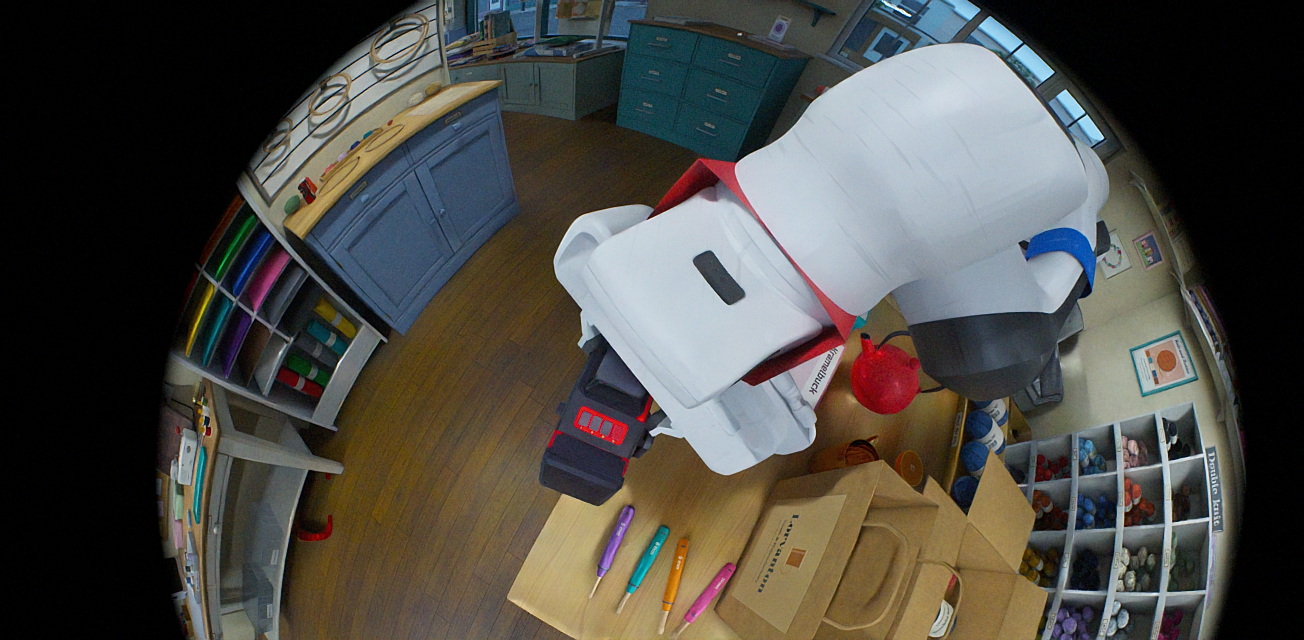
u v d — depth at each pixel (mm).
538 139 1331
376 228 569
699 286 97
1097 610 702
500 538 1088
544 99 1214
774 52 700
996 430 588
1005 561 437
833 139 62
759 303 107
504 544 1089
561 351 1228
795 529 377
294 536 711
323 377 787
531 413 1173
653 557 445
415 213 695
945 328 135
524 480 1138
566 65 906
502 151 825
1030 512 450
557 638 1086
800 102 1246
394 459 1002
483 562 1058
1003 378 124
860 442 469
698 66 913
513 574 1082
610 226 145
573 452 238
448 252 1012
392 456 1000
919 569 284
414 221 719
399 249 744
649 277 90
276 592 537
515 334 1190
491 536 1080
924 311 143
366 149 318
